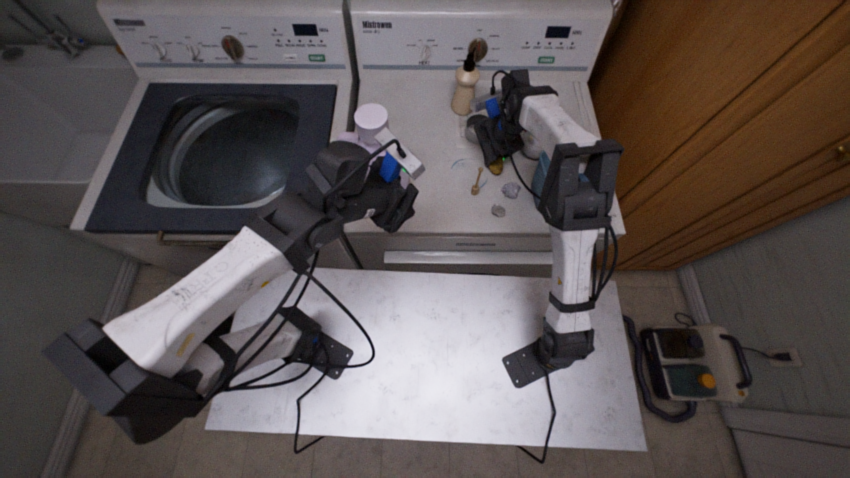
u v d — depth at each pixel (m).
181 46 0.954
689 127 0.802
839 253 1.085
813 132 0.761
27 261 1.261
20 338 1.241
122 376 0.278
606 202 0.495
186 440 1.442
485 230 0.824
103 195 0.847
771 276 1.296
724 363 1.329
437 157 0.909
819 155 0.836
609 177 0.478
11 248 1.212
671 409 1.501
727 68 0.703
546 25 0.912
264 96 0.992
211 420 0.648
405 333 0.715
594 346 0.706
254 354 0.446
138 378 0.279
